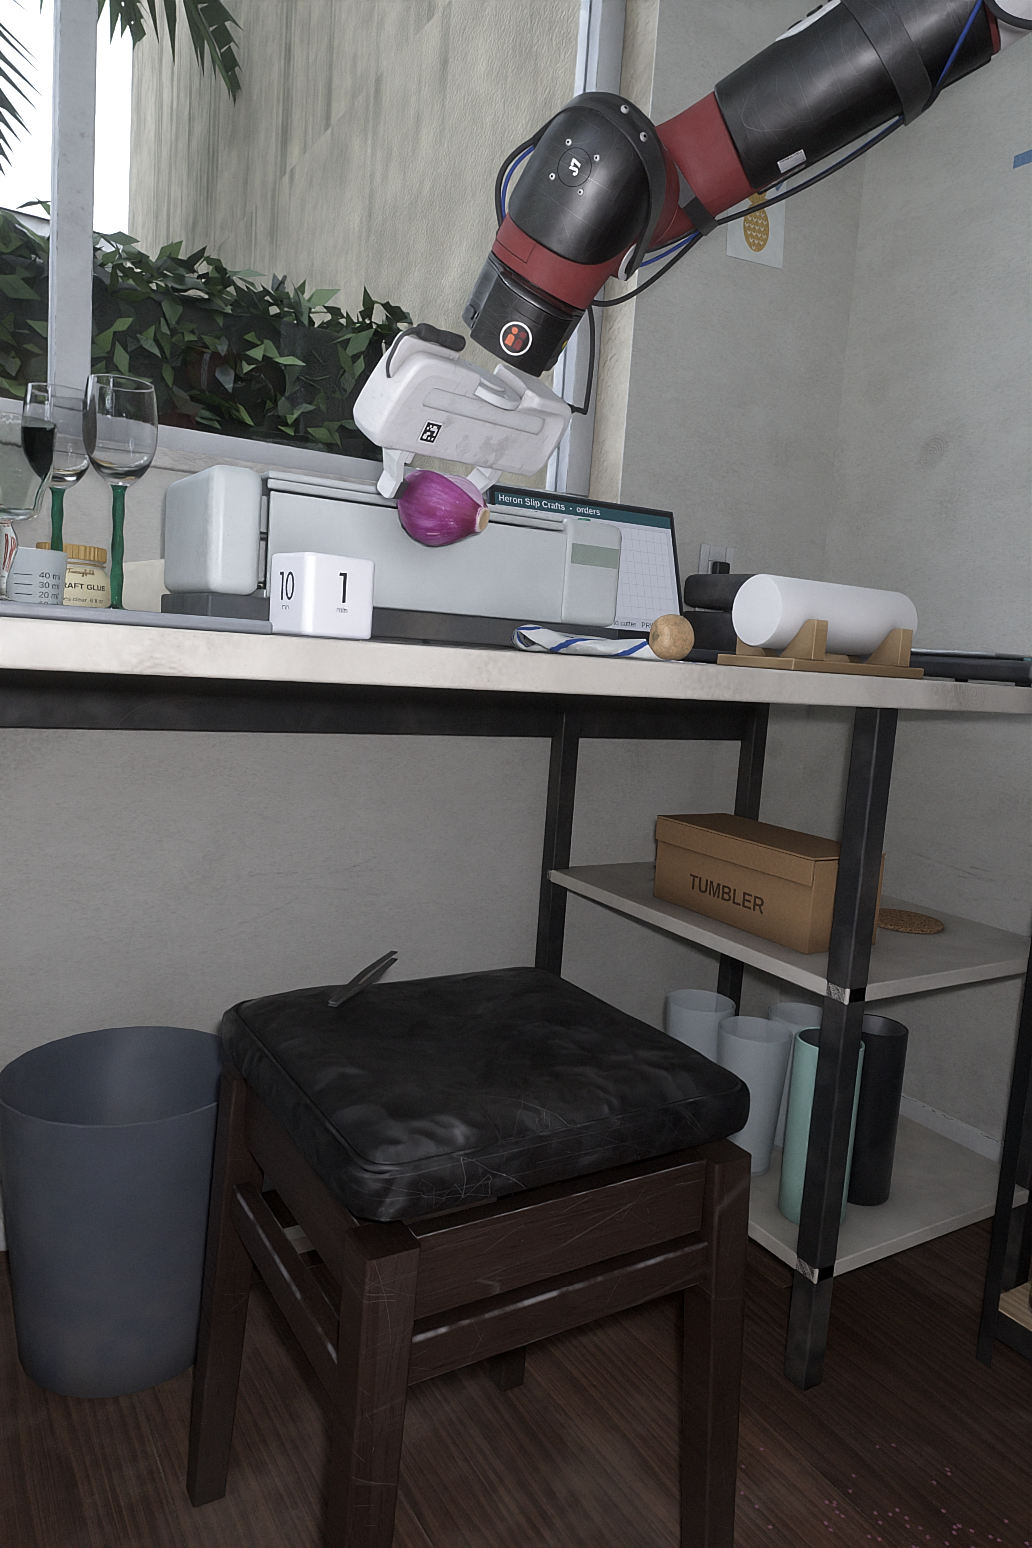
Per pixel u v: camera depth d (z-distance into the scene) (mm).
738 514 1674
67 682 1124
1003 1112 1506
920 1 709
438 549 933
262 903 1339
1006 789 1501
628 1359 1110
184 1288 1021
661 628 1026
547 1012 820
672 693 815
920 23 715
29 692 1105
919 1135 1385
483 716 1405
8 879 1175
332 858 1382
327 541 878
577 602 1030
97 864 1224
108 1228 965
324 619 796
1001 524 1506
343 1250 652
